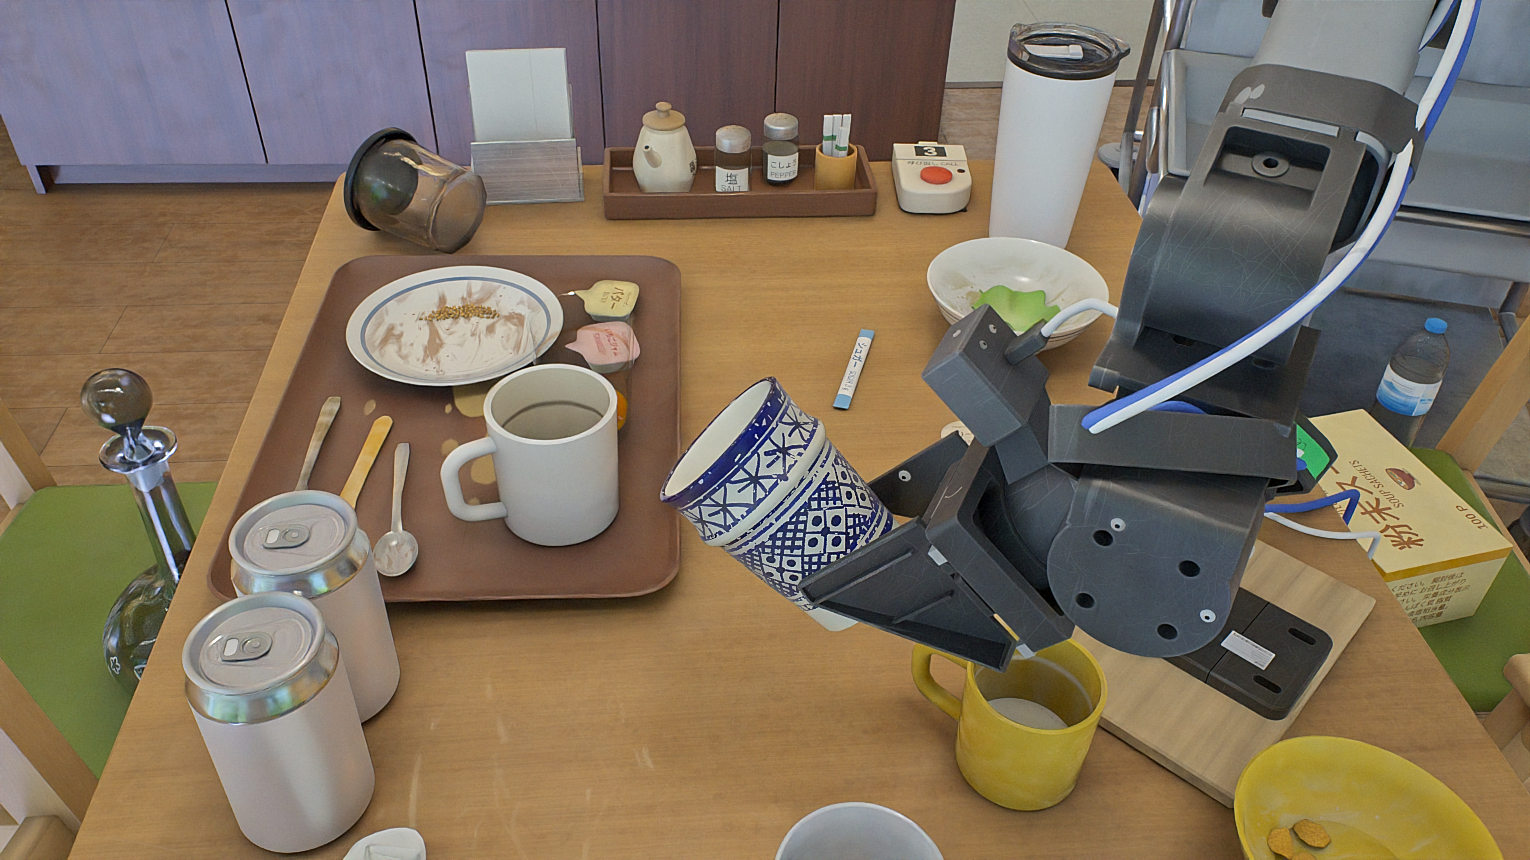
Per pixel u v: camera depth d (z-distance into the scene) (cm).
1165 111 168.7
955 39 338.4
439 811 62.6
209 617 56.0
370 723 66.8
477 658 70.5
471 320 94.8
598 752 65.7
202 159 250.9
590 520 76.1
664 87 249.8
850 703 68.8
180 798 62.9
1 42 233.3
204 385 206.5
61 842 75.8
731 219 111.3
